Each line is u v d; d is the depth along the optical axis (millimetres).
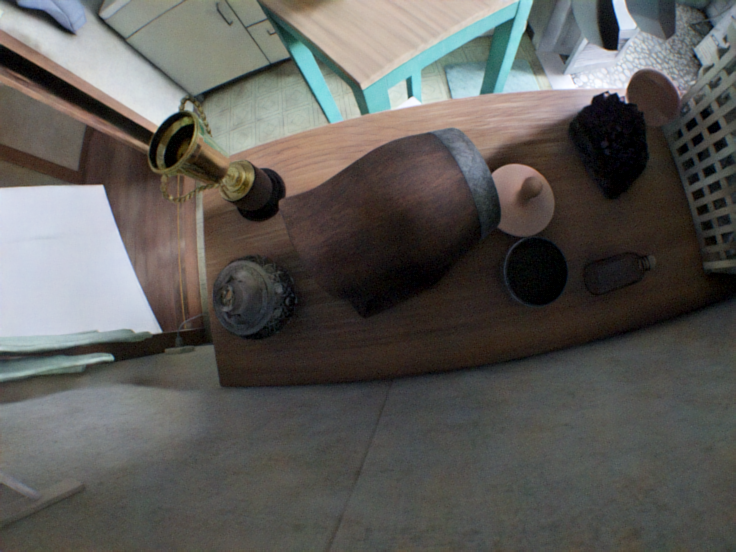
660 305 280
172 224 1397
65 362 268
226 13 912
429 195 225
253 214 379
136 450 178
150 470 150
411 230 234
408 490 125
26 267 845
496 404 211
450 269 342
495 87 566
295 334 373
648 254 289
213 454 182
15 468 107
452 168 226
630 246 296
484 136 345
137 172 1501
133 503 110
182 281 1353
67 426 208
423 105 364
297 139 395
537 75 1090
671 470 71
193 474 151
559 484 98
